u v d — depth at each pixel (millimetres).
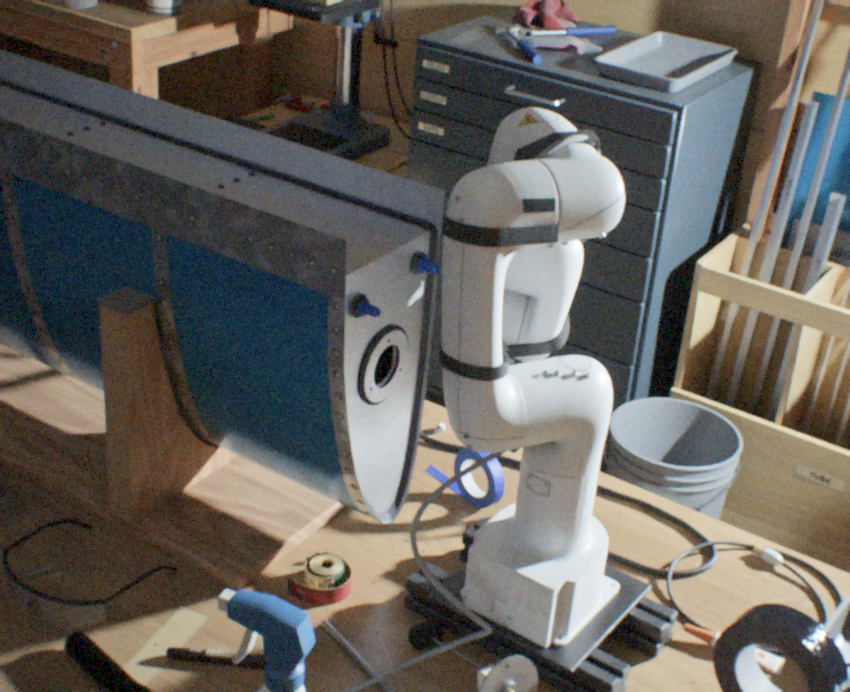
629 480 2835
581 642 1362
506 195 1176
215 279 1367
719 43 3161
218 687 1332
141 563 1496
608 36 3200
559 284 1364
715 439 2975
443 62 3031
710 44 3077
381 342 1367
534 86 2919
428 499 1325
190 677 1341
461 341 1217
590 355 3090
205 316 1401
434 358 3364
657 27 3235
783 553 1595
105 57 3368
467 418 1241
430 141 3131
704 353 3171
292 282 1304
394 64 3567
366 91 3806
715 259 3007
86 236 1460
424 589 1431
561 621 1354
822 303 2805
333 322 1294
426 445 1756
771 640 1289
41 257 1527
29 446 1653
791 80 2987
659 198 2844
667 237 2916
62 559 1491
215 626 1412
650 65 2997
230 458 1657
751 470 3041
